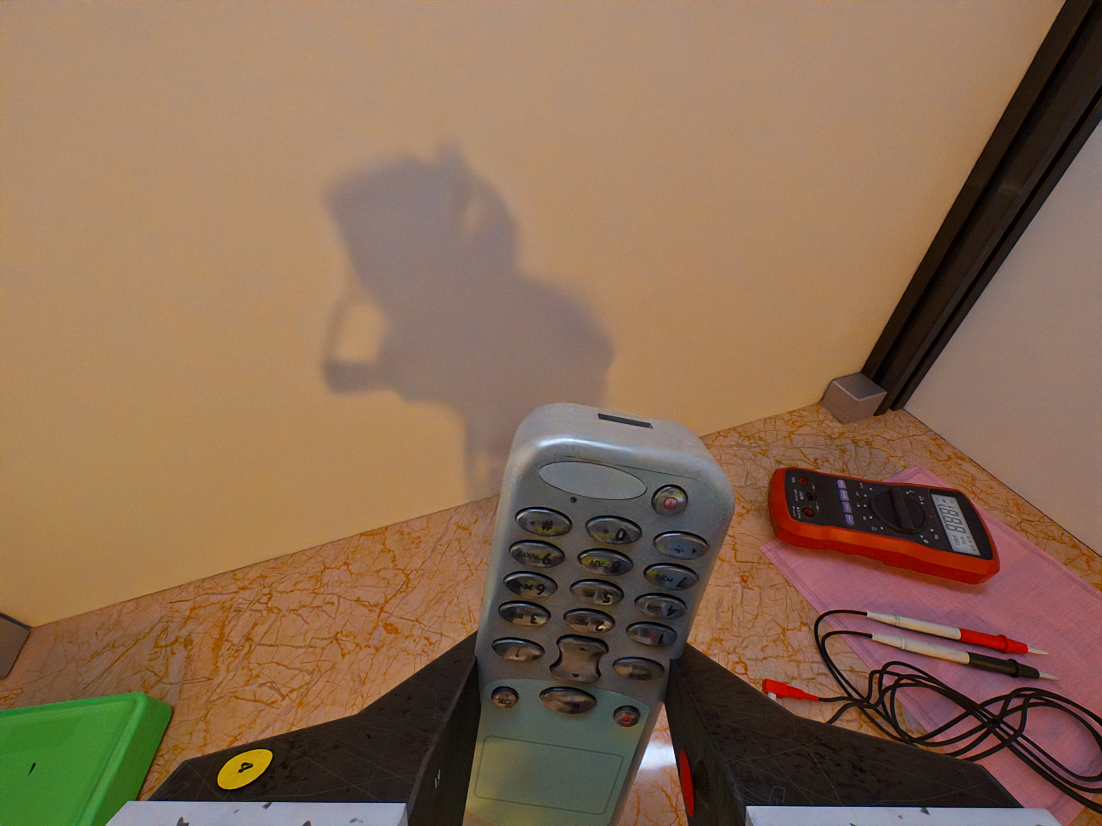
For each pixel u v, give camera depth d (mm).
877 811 56
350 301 264
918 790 61
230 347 259
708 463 85
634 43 225
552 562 90
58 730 272
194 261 226
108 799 254
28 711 282
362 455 344
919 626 321
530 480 85
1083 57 282
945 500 363
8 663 328
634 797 266
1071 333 348
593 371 364
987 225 350
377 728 74
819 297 393
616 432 89
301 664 325
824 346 442
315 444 323
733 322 379
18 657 336
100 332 233
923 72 285
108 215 204
